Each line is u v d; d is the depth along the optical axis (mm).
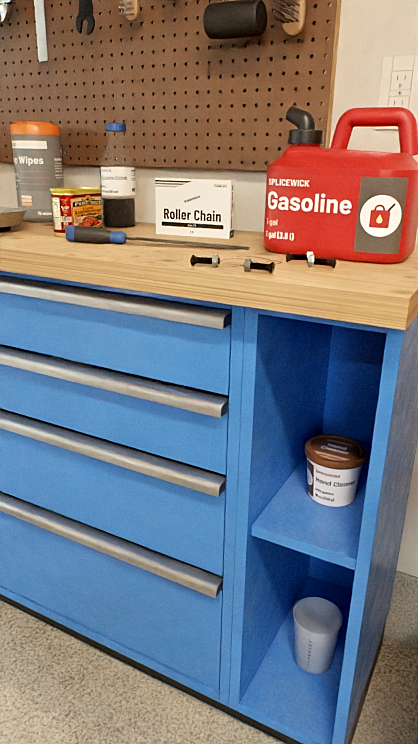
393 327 640
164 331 854
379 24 938
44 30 1171
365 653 970
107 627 1145
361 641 881
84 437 1003
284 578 1148
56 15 1192
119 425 958
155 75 1127
